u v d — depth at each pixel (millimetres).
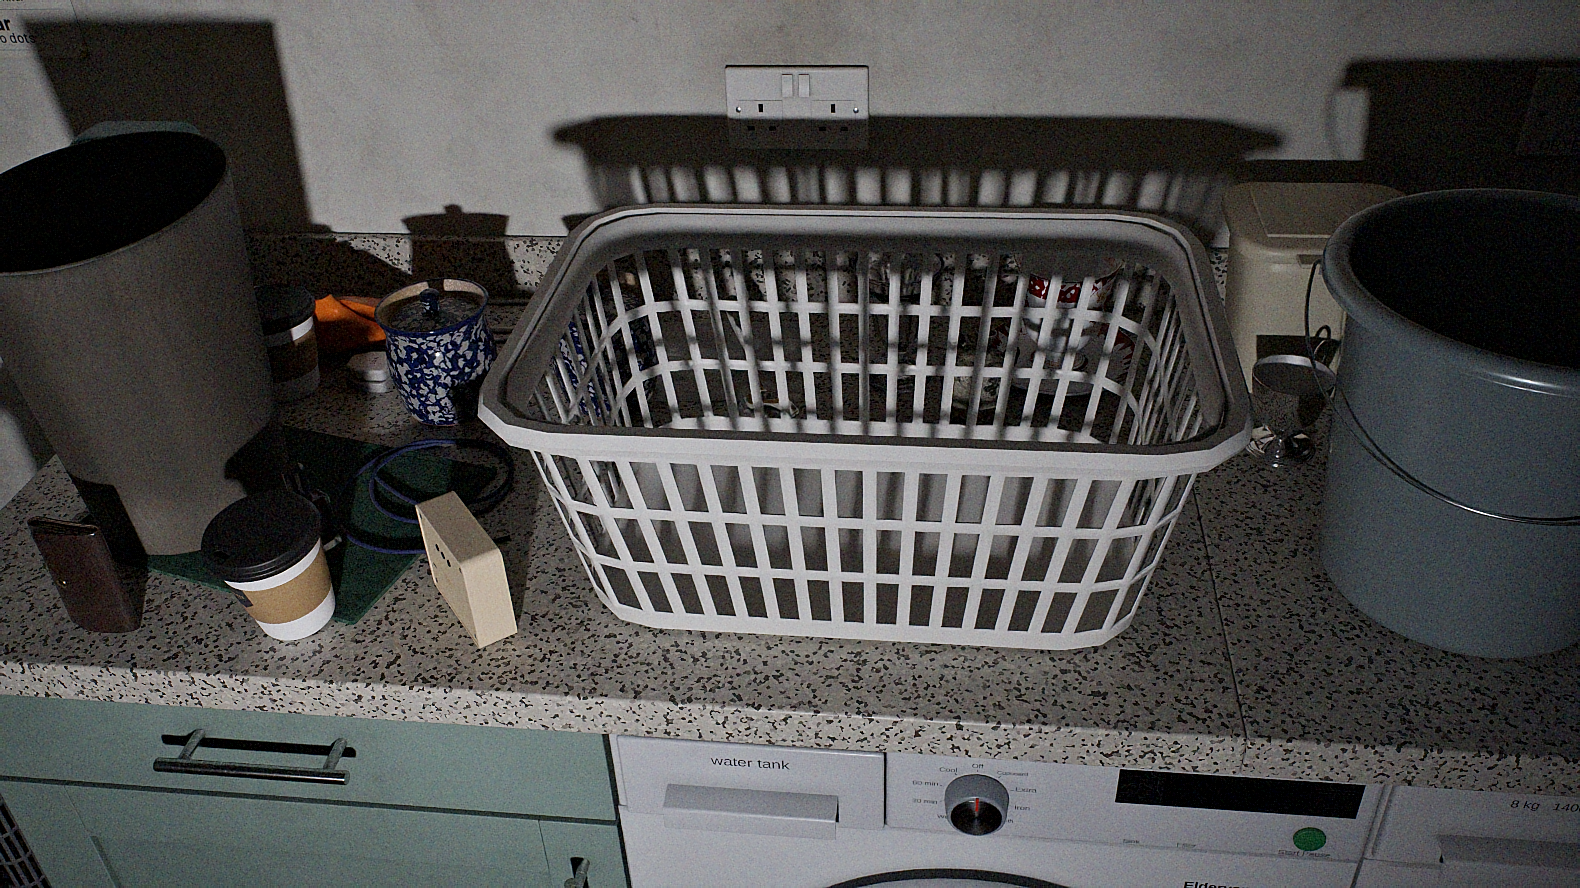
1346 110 1305
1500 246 1033
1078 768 1030
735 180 1428
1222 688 976
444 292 1320
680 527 962
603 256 1165
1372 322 880
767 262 1185
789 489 922
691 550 978
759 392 1241
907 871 1144
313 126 1453
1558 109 1269
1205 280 1029
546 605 1084
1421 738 929
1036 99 1337
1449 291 1055
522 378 982
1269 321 1233
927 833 1101
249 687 1035
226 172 1075
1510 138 1301
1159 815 1048
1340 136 1320
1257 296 1224
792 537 955
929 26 1309
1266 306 1225
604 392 1278
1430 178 1333
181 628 1079
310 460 1262
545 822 1162
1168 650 1011
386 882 1255
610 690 1001
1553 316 1039
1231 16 1269
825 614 1057
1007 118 1352
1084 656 1010
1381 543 976
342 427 1315
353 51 1399
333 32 1389
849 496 1184
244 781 1182
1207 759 951
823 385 1342
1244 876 1082
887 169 1399
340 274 1538
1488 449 874
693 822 1083
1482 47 1256
